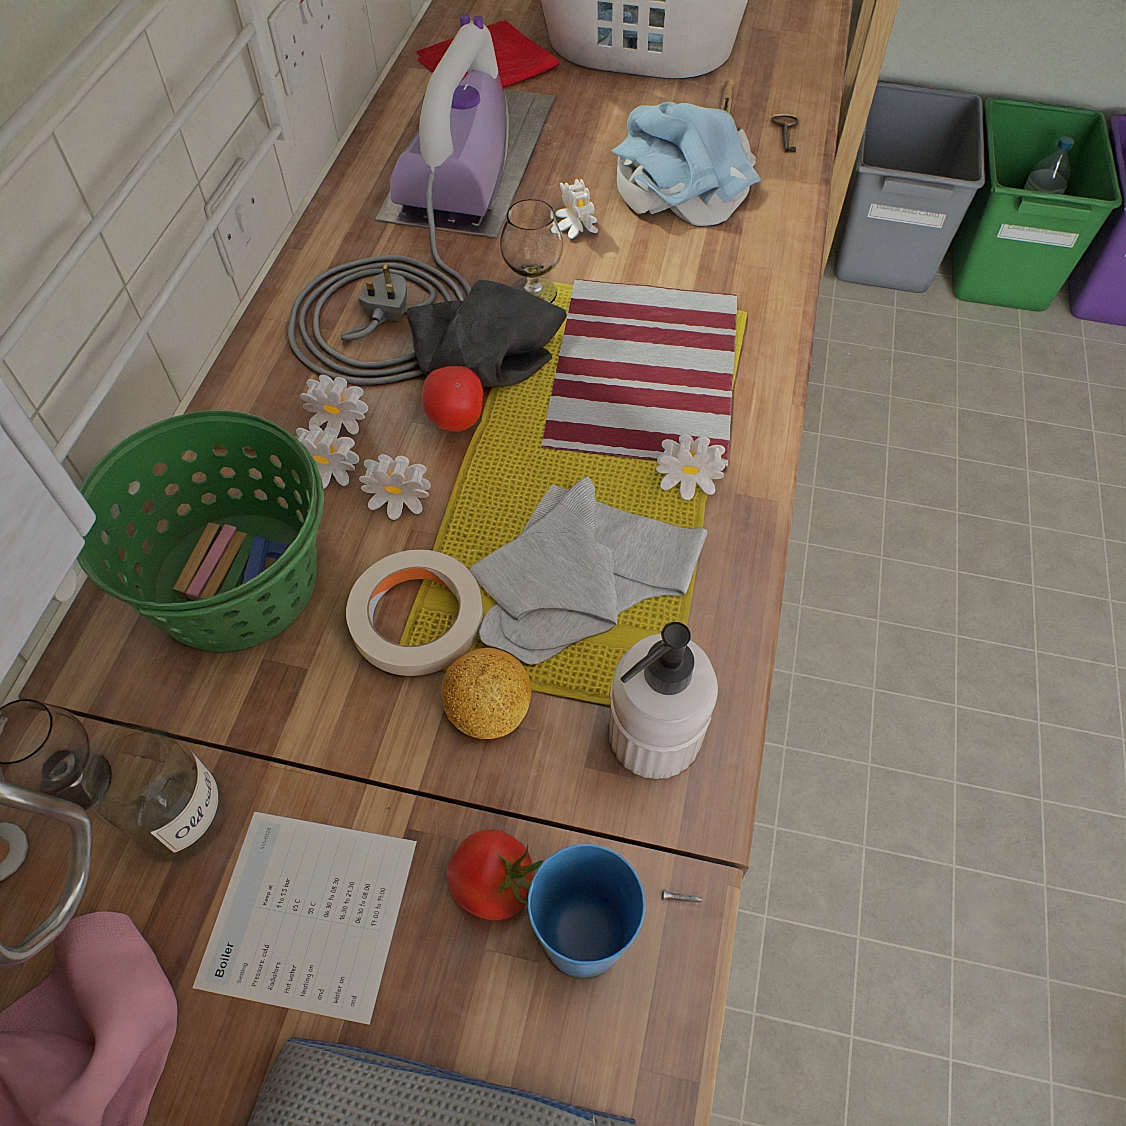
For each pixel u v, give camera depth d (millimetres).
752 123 1240
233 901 703
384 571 835
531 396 972
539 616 827
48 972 675
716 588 851
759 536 882
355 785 752
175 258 909
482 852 662
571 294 1056
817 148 1210
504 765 761
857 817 1660
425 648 794
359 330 1022
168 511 851
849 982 1513
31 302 686
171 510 853
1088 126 2277
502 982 673
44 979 673
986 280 2304
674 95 1275
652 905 702
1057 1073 1440
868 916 1569
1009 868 1611
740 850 724
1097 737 1740
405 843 727
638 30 1238
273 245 1096
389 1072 627
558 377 985
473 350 955
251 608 753
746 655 815
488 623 818
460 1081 627
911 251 2286
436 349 959
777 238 1113
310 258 1094
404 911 700
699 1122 625
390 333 1027
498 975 675
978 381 2226
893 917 1568
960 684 1800
